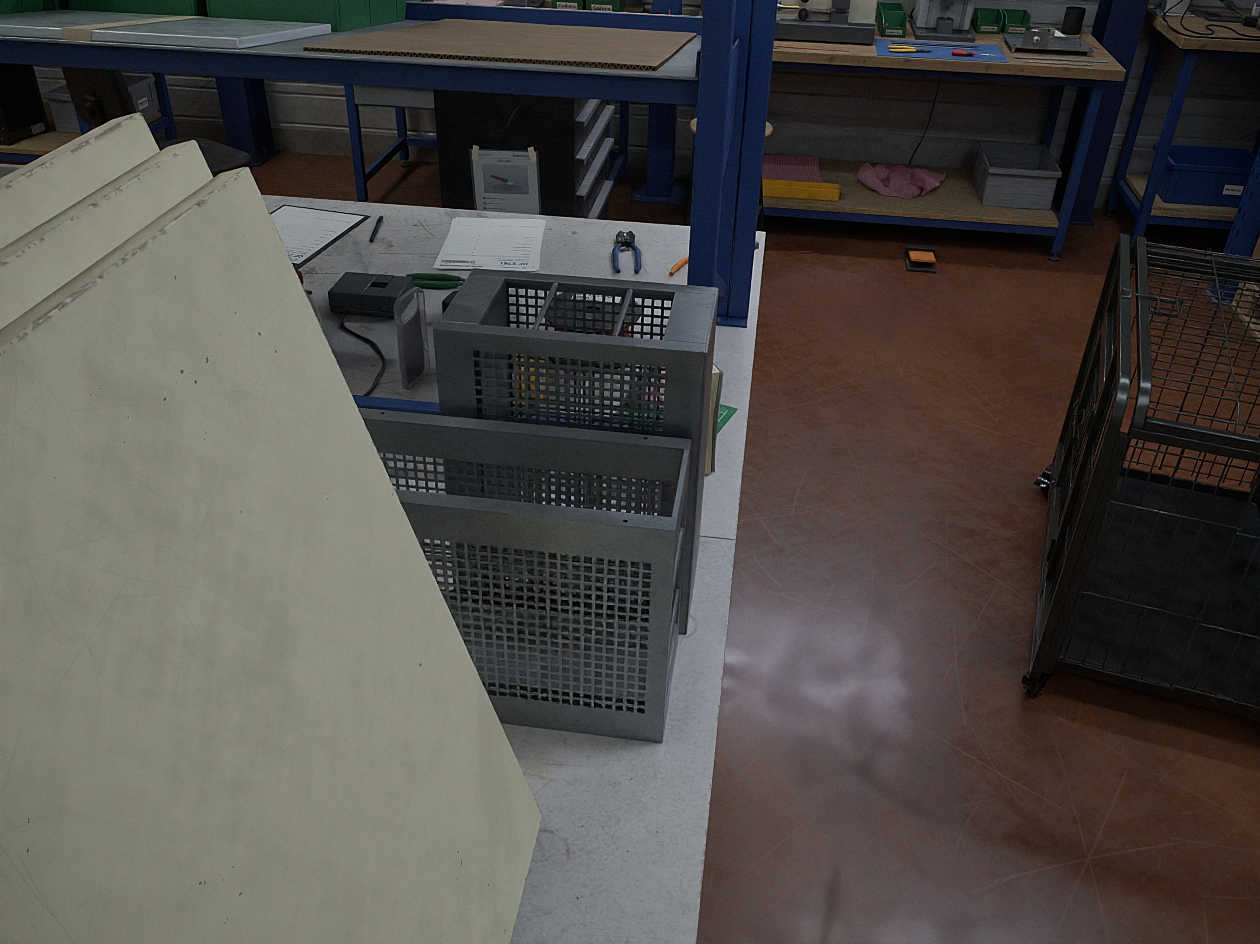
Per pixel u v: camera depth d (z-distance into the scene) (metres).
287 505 0.761
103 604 0.580
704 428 1.278
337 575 0.811
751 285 2.274
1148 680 2.348
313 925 0.718
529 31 1.712
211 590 0.668
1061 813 2.206
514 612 1.145
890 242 4.761
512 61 1.315
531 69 1.281
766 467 3.247
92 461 0.588
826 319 4.102
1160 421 2.028
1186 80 4.301
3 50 1.380
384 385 1.888
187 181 0.746
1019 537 2.983
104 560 0.585
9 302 0.581
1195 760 2.331
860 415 3.513
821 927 1.980
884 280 4.417
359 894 0.776
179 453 0.658
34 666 0.530
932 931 1.978
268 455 0.747
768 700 2.451
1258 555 2.772
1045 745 2.357
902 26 4.614
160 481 0.638
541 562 1.323
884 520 3.036
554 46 1.479
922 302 4.248
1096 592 2.641
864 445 3.362
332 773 0.766
